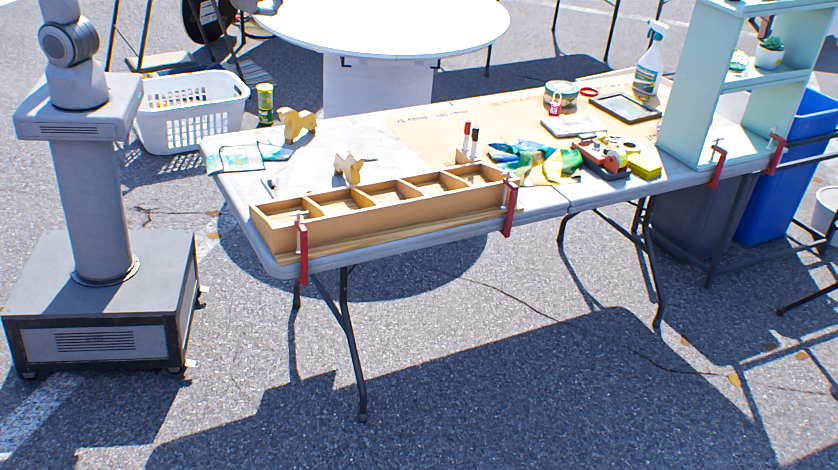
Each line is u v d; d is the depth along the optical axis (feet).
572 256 11.019
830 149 14.578
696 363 9.324
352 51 10.290
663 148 8.580
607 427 8.358
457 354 9.130
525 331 9.570
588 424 8.372
